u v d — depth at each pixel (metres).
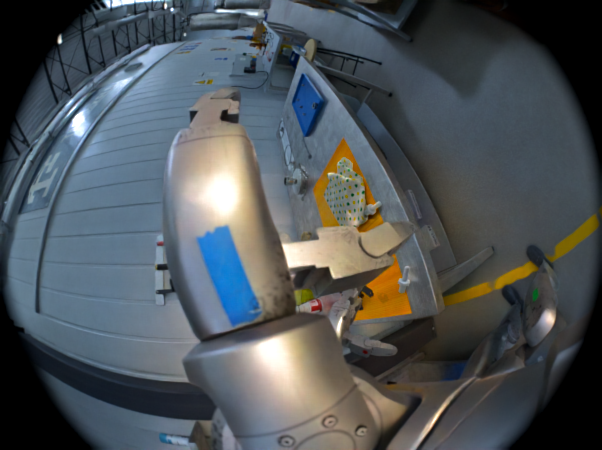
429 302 0.323
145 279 0.767
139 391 0.368
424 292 0.339
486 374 0.156
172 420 0.431
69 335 0.346
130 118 1.197
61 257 0.515
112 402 0.246
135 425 0.287
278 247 0.058
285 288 0.053
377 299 0.484
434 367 0.703
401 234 0.098
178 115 1.374
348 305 0.318
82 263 0.605
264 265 0.051
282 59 2.942
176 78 1.719
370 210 0.479
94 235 0.716
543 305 0.104
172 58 2.116
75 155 0.787
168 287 0.800
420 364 0.807
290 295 0.054
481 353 0.250
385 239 0.091
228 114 0.086
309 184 0.891
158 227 0.916
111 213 0.821
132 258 0.781
